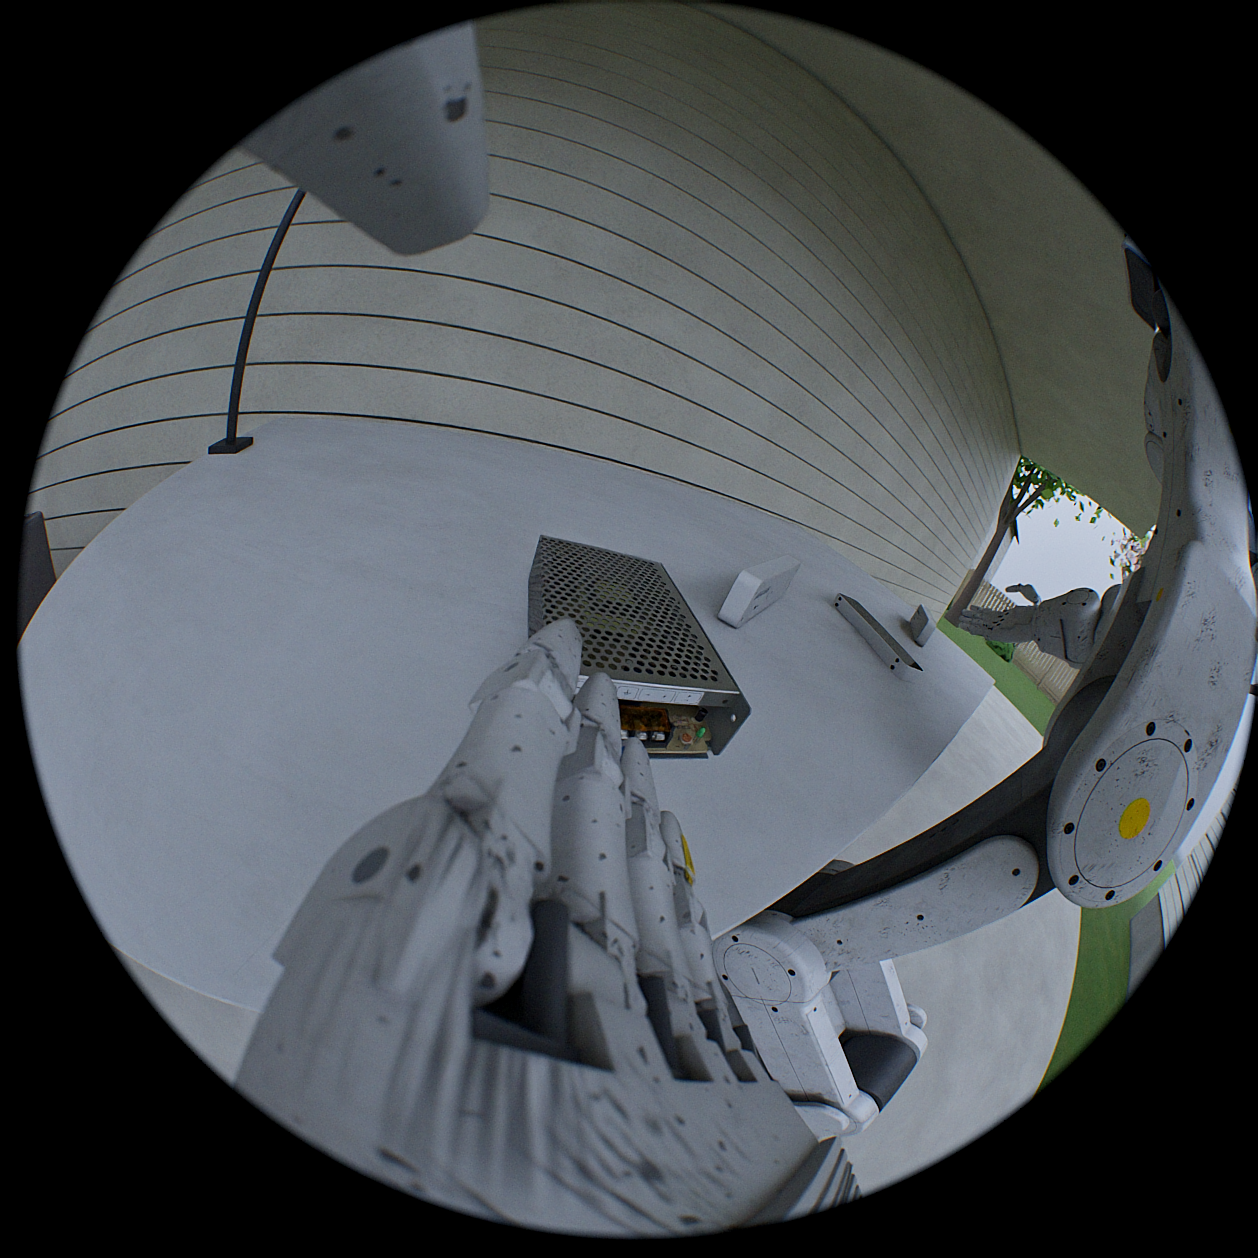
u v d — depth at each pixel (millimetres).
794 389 1032
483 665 193
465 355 641
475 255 498
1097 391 705
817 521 1462
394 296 480
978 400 1510
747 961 310
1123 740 81
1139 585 119
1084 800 98
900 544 1938
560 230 526
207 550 148
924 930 192
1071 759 124
